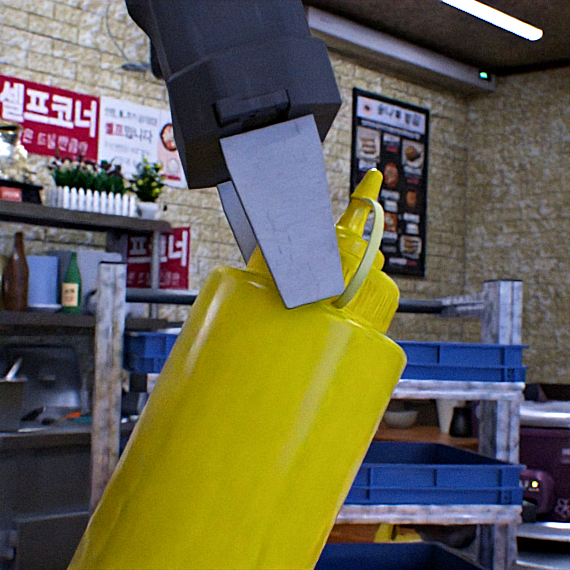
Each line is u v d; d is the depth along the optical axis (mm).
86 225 4261
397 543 2139
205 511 384
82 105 4372
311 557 406
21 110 4161
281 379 389
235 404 389
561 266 6017
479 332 6311
